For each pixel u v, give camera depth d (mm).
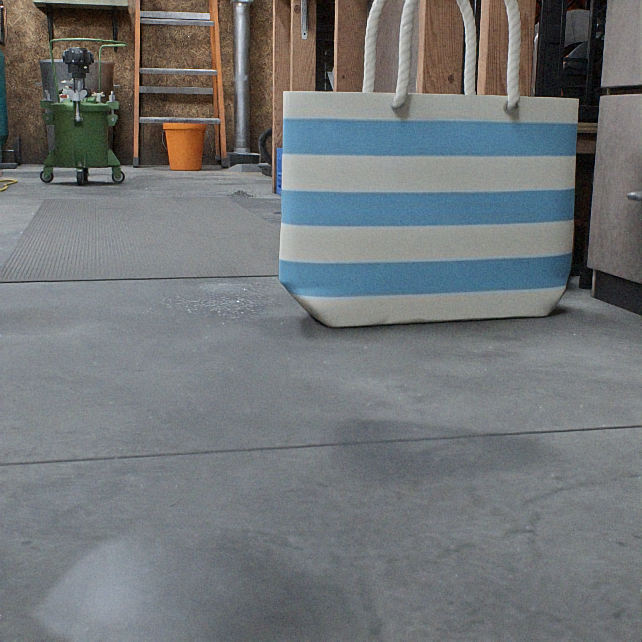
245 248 2145
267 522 685
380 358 1168
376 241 1320
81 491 736
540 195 1394
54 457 809
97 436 865
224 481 761
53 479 760
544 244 1410
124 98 6012
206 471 782
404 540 658
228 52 6092
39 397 983
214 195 3701
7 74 5833
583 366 1144
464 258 1364
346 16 2663
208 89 6064
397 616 556
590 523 691
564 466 806
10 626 539
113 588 585
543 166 1390
